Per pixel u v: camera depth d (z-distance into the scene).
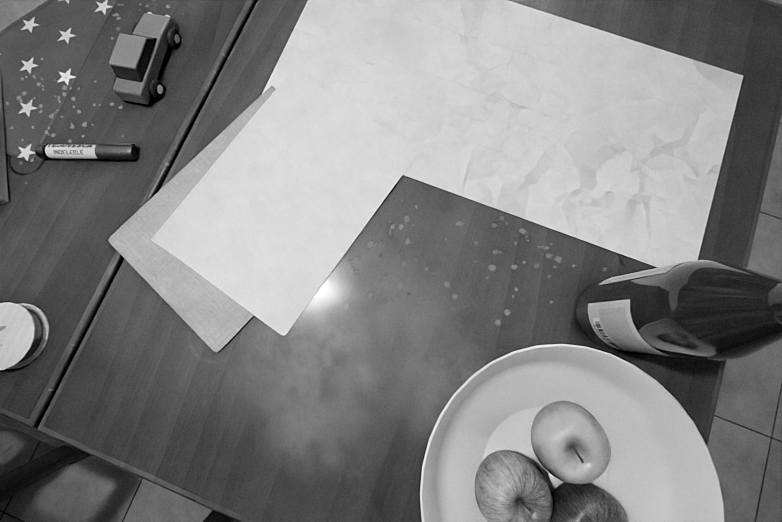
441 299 0.509
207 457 0.477
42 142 0.555
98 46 0.582
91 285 0.517
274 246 0.519
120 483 1.173
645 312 0.362
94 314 0.515
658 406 0.424
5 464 1.186
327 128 0.549
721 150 0.541
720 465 1.166
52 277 0.519
